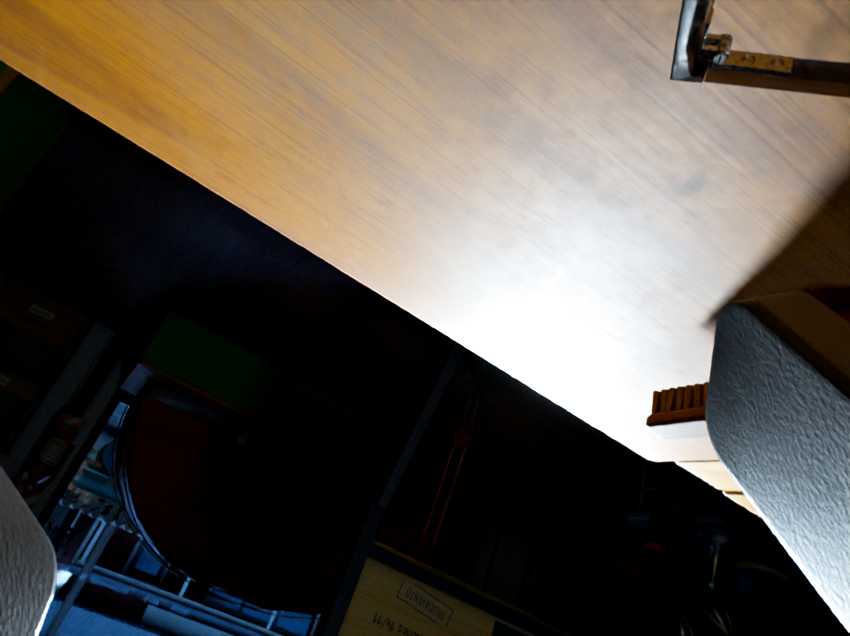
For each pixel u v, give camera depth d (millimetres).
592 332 272
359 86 196
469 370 2135
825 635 4312
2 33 239
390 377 3239
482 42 166
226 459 4274
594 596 5281
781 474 67
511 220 225
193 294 3209
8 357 3926
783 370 63
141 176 2329
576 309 261
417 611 1709
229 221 2386
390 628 1665
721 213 189
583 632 5154
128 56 224
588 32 154
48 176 2612
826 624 4312
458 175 215
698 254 207
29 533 75
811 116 153
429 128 200
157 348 3451
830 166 163
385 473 1711
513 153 197
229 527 4134
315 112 213
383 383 3358
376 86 193
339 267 303
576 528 2827
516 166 201
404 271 284
